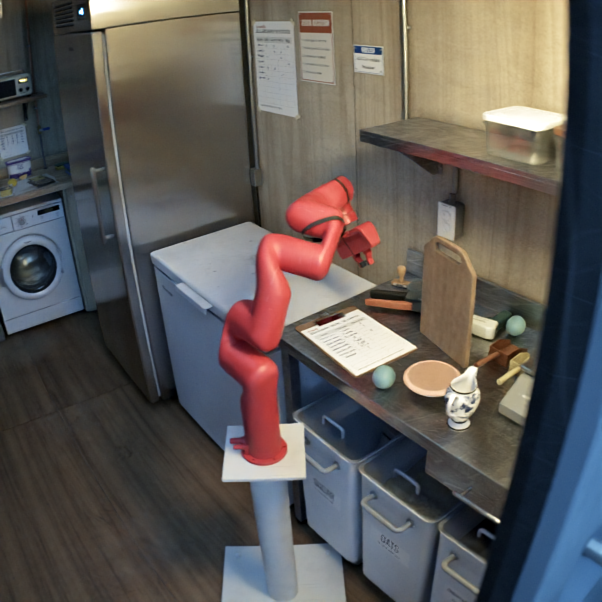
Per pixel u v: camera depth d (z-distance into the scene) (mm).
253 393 1395
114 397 2917
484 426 1327
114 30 2200
